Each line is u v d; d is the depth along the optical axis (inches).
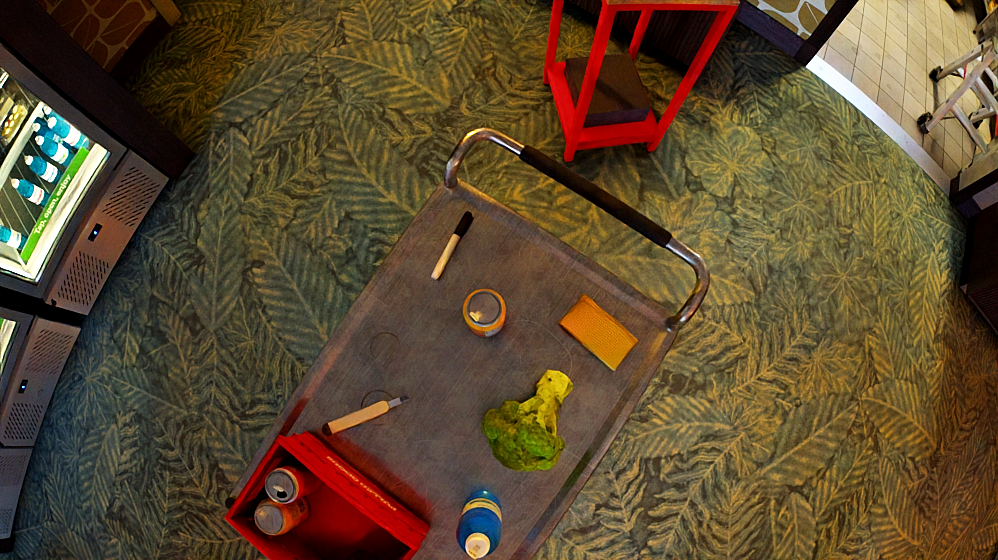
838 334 69.52
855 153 76.65
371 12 84.44
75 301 70.32
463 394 34.05
